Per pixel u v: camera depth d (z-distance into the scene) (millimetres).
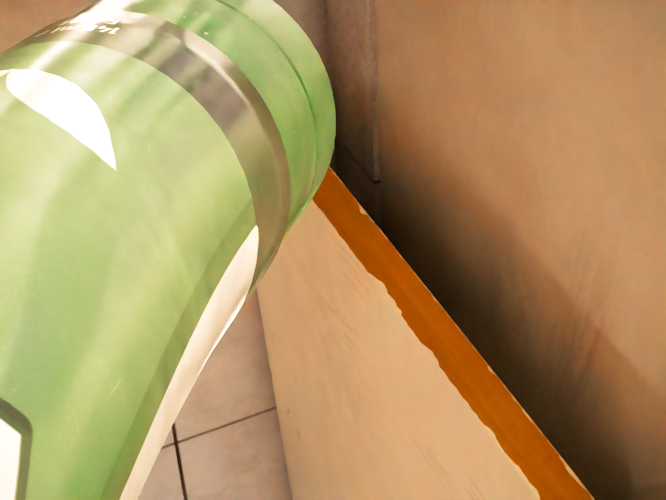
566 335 1144
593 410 1136
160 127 126
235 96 141
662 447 1039
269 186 141
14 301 95
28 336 93
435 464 1164
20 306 95
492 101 1146
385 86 1360
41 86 124
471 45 1151
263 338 1665
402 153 1372
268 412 1744
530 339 1215
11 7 1290
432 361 1078
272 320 1574
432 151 1299
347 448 1445
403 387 1177
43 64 129
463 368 1064
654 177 940
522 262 1184
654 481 1067
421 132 1310
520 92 1094
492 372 1056
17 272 98
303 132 155
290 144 151
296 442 1684
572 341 1137
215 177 129
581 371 1137
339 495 1559
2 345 91
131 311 104
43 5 1302
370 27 1335
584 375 1133
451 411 1075
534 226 1142
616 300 1044
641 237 981
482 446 1033
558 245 1110
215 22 152
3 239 101
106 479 90
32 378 90
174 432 1702
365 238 1197
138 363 101
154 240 113
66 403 91
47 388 90
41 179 109
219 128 134
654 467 1061
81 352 95
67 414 90
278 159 145
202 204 124
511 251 1199
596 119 993
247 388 1704
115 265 106
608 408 1109
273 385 1696
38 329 94
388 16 1300
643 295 1002
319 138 161
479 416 1024
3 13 1290
